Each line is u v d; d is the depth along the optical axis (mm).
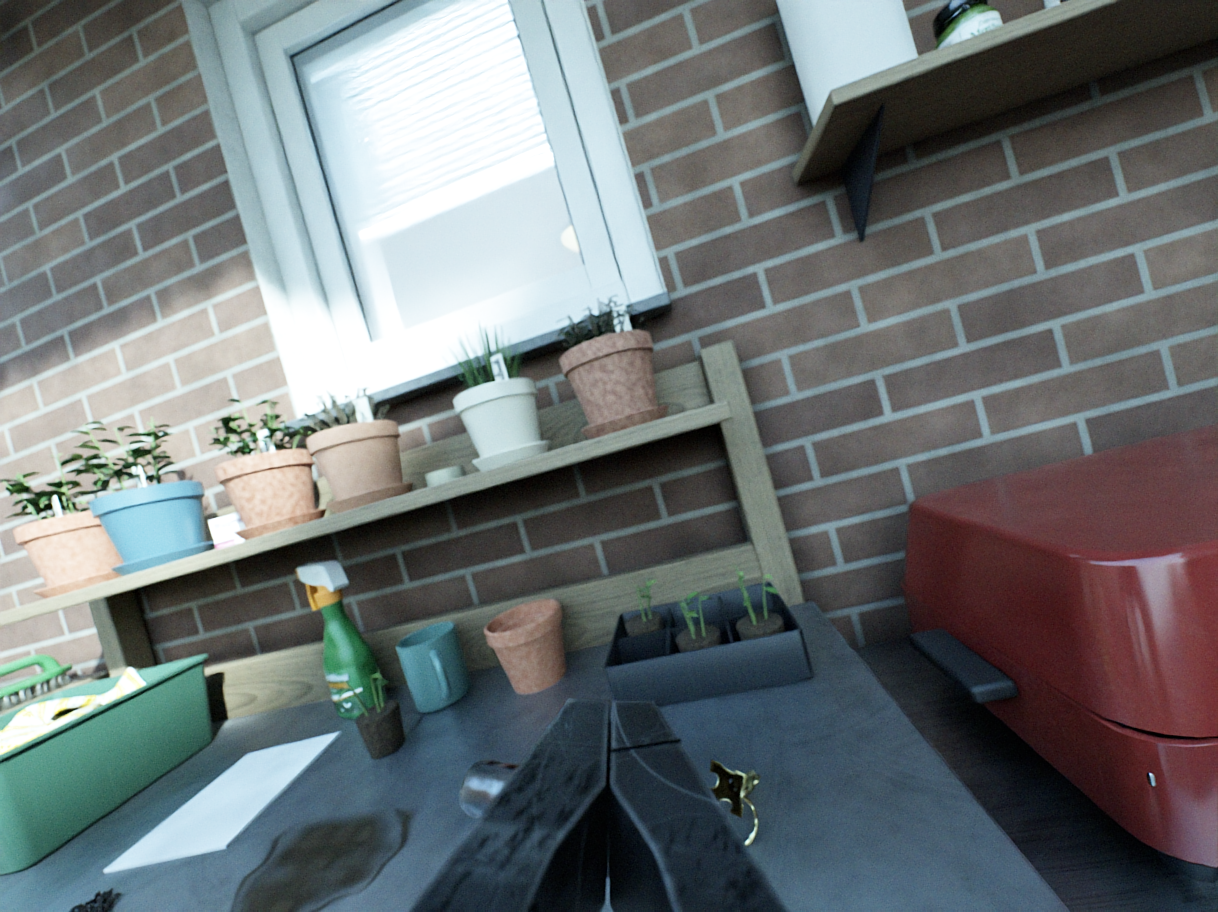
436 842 341
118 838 464
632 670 437
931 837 243
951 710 452
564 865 64
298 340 774
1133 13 416
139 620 802
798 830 269
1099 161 527
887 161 565
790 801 291
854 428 593
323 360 770
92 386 795
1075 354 545
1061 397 551
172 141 735
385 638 675
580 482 659
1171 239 521
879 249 574
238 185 734
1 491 850
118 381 785
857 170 535
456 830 348
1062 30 414
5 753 444
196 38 727
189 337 754
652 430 448
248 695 725
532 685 534
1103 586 265
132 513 596
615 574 622
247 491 575
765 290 600
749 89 586
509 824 64
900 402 582
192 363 756
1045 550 300
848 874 236
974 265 557
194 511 655
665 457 636
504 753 431
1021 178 542
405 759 468
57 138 774
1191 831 239
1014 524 348
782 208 589
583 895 69
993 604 354
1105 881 276
